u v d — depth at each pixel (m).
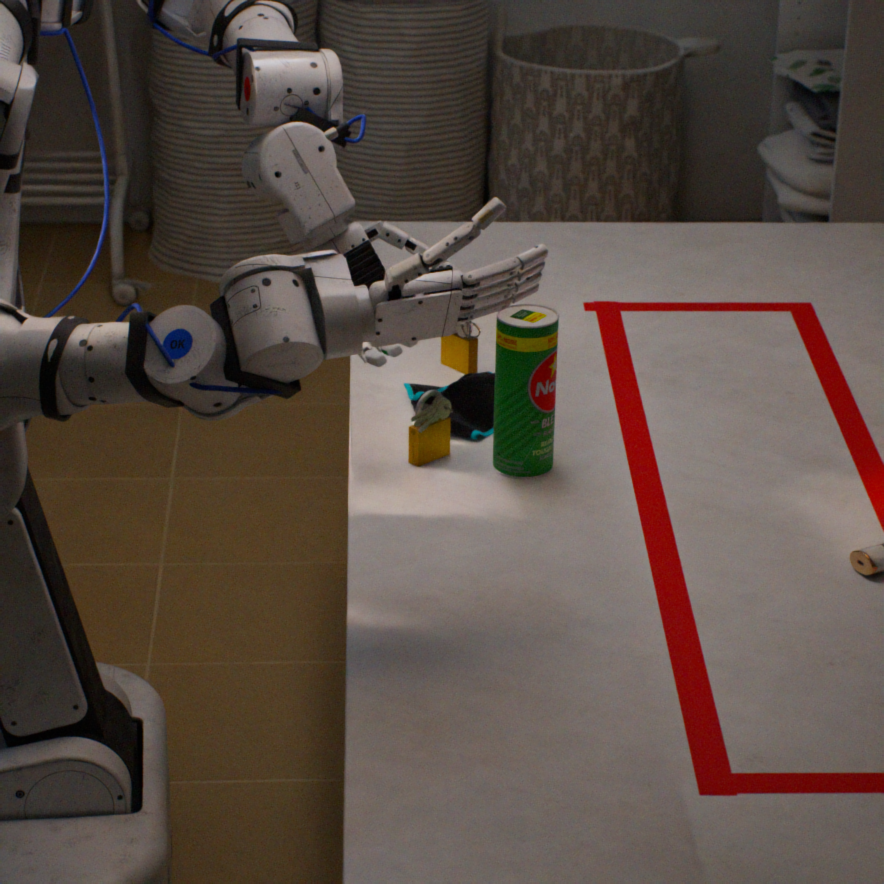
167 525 4.020
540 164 5.015
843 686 2.144
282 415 4.451
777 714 2.098
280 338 2.092
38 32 2.243
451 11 4.920
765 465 2.580
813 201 4.667
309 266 2.139
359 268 2.502
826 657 2.193
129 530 3.999
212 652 3.619
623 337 2.921
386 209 5.072
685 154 5.444
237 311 2.121
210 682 3.536
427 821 1.934
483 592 2.300
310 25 5.001
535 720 2.082
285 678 3.550
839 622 2.255
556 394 2.754
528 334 2.469
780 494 2.513
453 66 4.977
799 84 4.848
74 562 3.888
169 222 5.122
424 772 2.002
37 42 2.233
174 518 4.043
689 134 5.424
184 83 4.961
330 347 2.125
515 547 2.390
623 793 1.976
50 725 2.528
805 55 4.789
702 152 5.444
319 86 2.453
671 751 2.038
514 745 2.043
